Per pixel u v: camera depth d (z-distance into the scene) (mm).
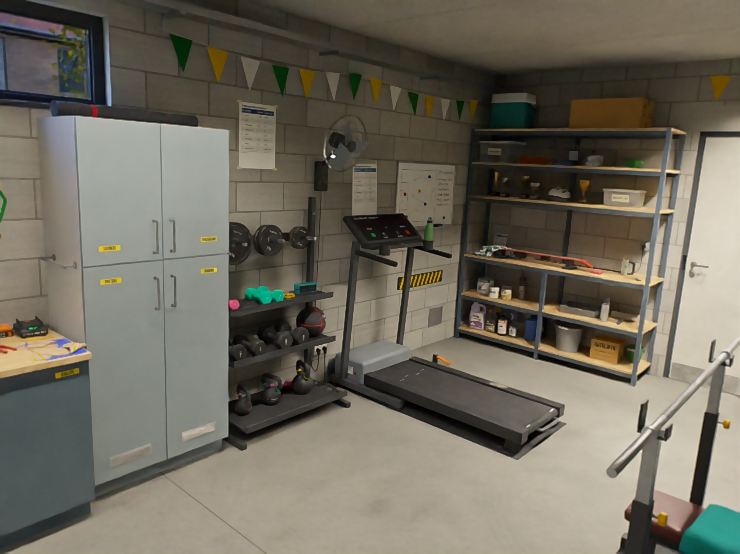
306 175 4170
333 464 3372
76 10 2901
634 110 4681
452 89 5341
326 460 3413
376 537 2730
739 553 1997
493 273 6159
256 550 2597
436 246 5563
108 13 2971
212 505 2916
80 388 2605
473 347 5728
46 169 2795
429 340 5740
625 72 5054
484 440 3755
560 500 3117
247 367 4050
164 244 2923
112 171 2667
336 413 4061
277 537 2694
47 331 2793
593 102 4892
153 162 2809
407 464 3414
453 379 4415
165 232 2916
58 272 2838
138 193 2778
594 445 3773
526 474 3368
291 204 4109
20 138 2768
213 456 3394
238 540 2659
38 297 2945
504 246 5998
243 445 3473
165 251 2934
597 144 5283
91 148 2581
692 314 4939
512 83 5775
